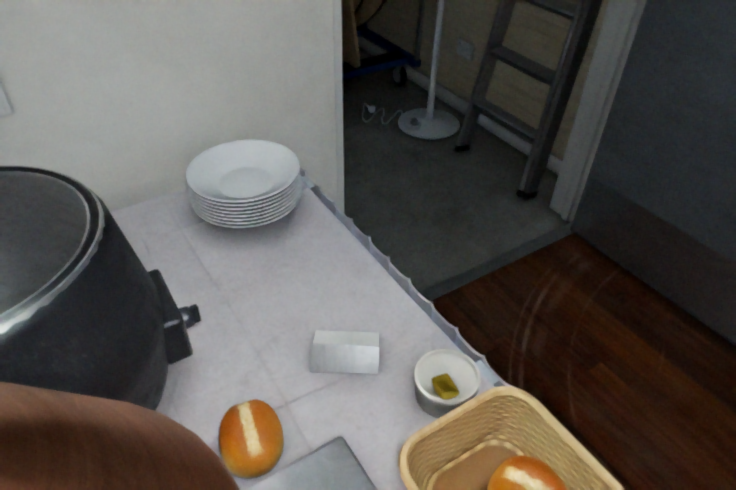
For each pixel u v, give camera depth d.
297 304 0.857
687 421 1.548
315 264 0.925
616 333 1.784
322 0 1.067
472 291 1.916
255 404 0.665
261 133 1.164
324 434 0.692
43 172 0.629
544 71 2.132
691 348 1.743
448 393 0.713
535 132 2.246
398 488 0.642
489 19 2.514
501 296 1.900
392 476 0.652
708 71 1.523
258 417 0.650
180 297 0.864
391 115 2.864
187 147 1.091
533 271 1.997
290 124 1.190
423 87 3.099
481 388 0.746
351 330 0.819
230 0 0.974
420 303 0.894
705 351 1.735
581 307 1.868
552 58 2.287
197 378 0.751
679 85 1.604
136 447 0.179
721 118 1.537
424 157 2.563
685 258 1.782
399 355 0.786
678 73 1.594
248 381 0.749
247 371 0.761
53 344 0.498
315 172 1.305
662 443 1.496
